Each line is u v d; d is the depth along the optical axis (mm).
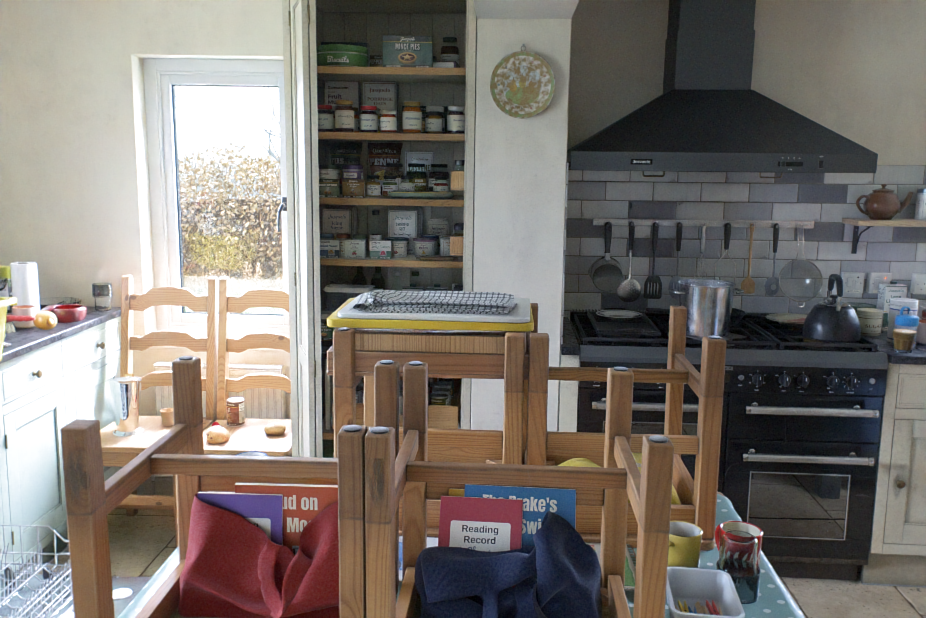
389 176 3491
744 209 3706
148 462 1408
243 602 1488
